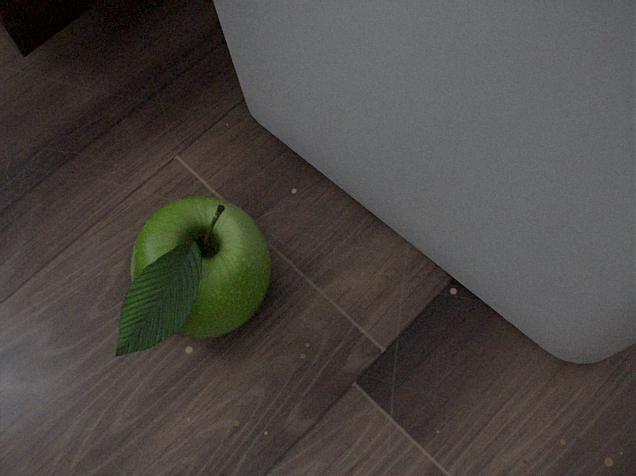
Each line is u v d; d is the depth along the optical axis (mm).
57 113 481
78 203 451
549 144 244
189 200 369
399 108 305
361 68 303
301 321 410
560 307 335
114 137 471
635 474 366
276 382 396
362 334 405
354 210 439
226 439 384
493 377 391
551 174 257
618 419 378
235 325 372
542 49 211
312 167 453
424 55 260
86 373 403
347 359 399
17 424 393
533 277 332
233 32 379
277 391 393
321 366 398
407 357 398
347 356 400
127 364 404
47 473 381
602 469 368
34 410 396
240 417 388
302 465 376
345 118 355
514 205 294
